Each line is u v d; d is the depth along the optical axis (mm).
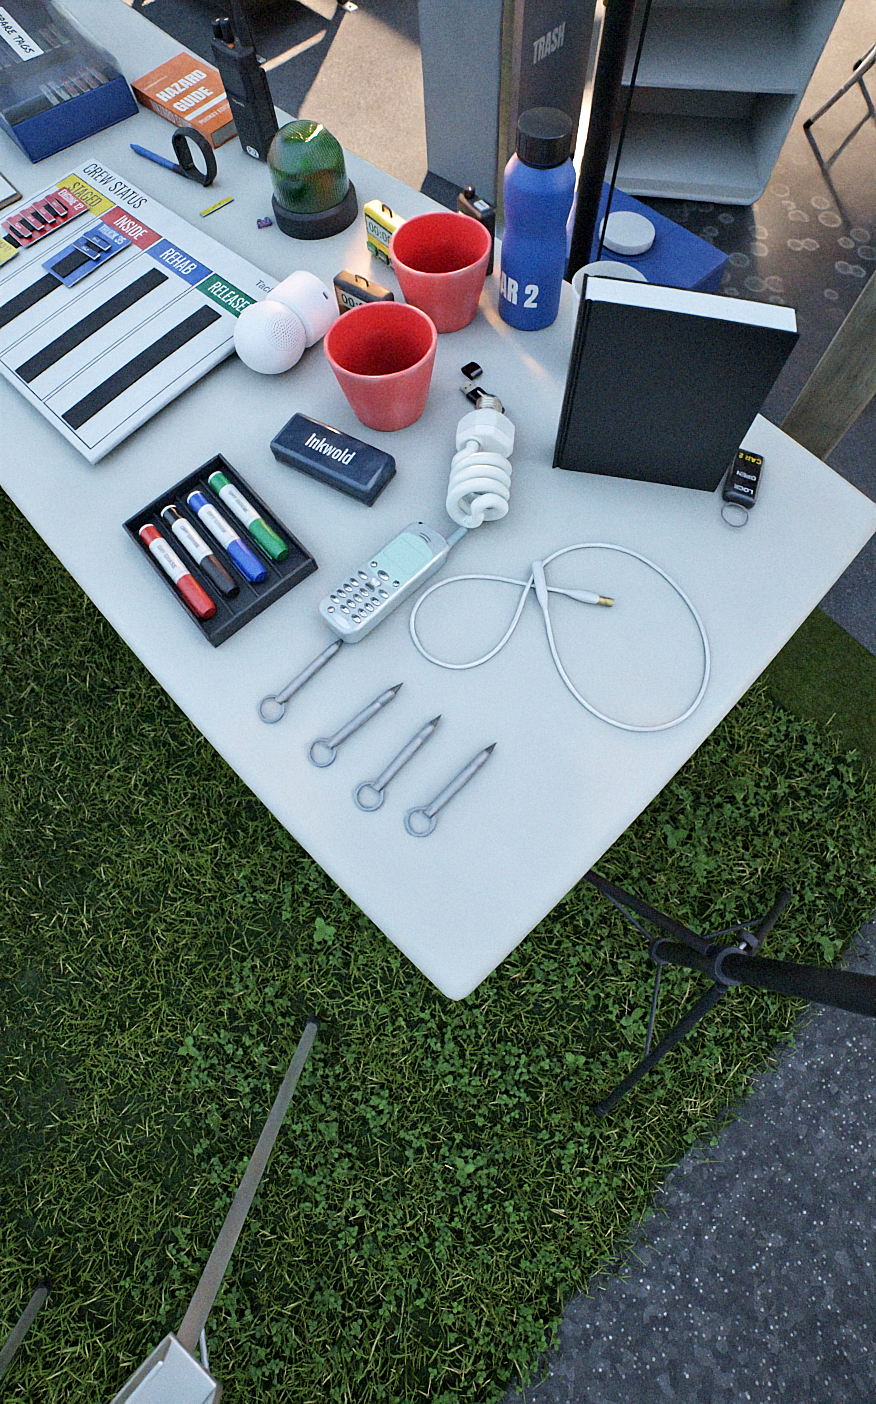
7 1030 1170
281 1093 914
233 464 689
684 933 826
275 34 2185
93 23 973
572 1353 1003
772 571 642
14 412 722
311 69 2114
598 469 669
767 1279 1032
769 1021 1167
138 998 1193
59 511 676
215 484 657
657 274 1334
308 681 612
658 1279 1035
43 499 682
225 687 611
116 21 974
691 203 1864
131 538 638
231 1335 1015
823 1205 1065
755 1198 1071
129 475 688
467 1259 1049
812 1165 1085
